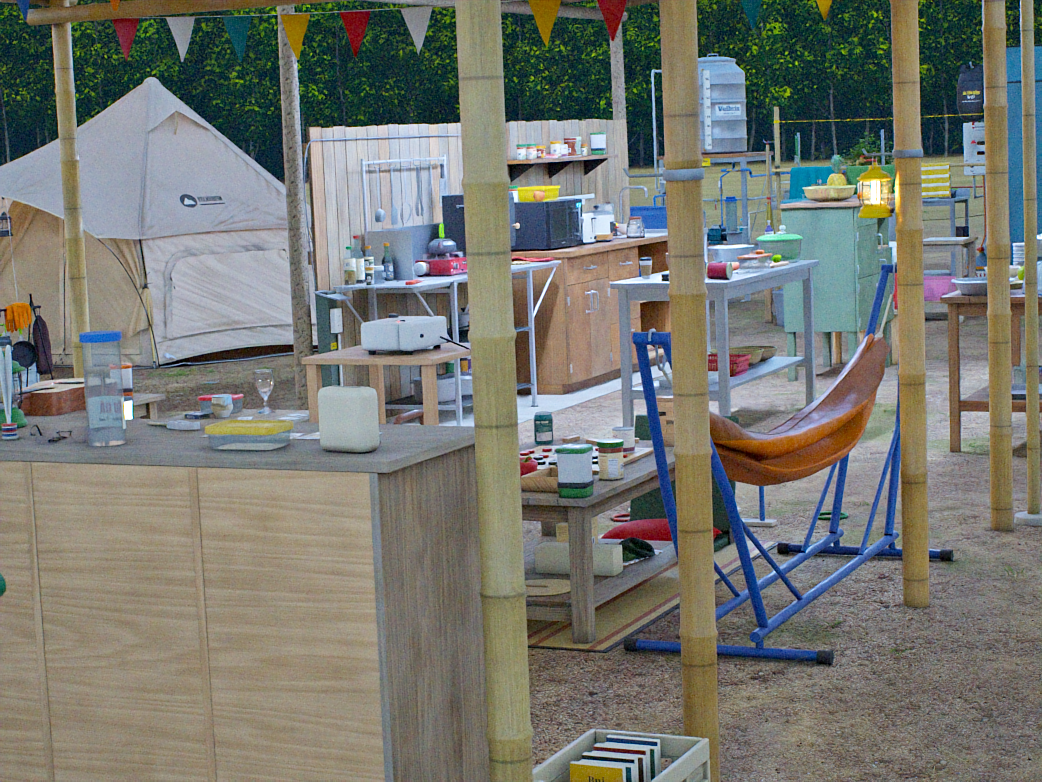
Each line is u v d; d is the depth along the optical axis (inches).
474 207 154.01
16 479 167.73
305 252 442.87
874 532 324.06
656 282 416.92
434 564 162.13
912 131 265.34
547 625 270.85
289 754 160.16
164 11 368.14
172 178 642.09
